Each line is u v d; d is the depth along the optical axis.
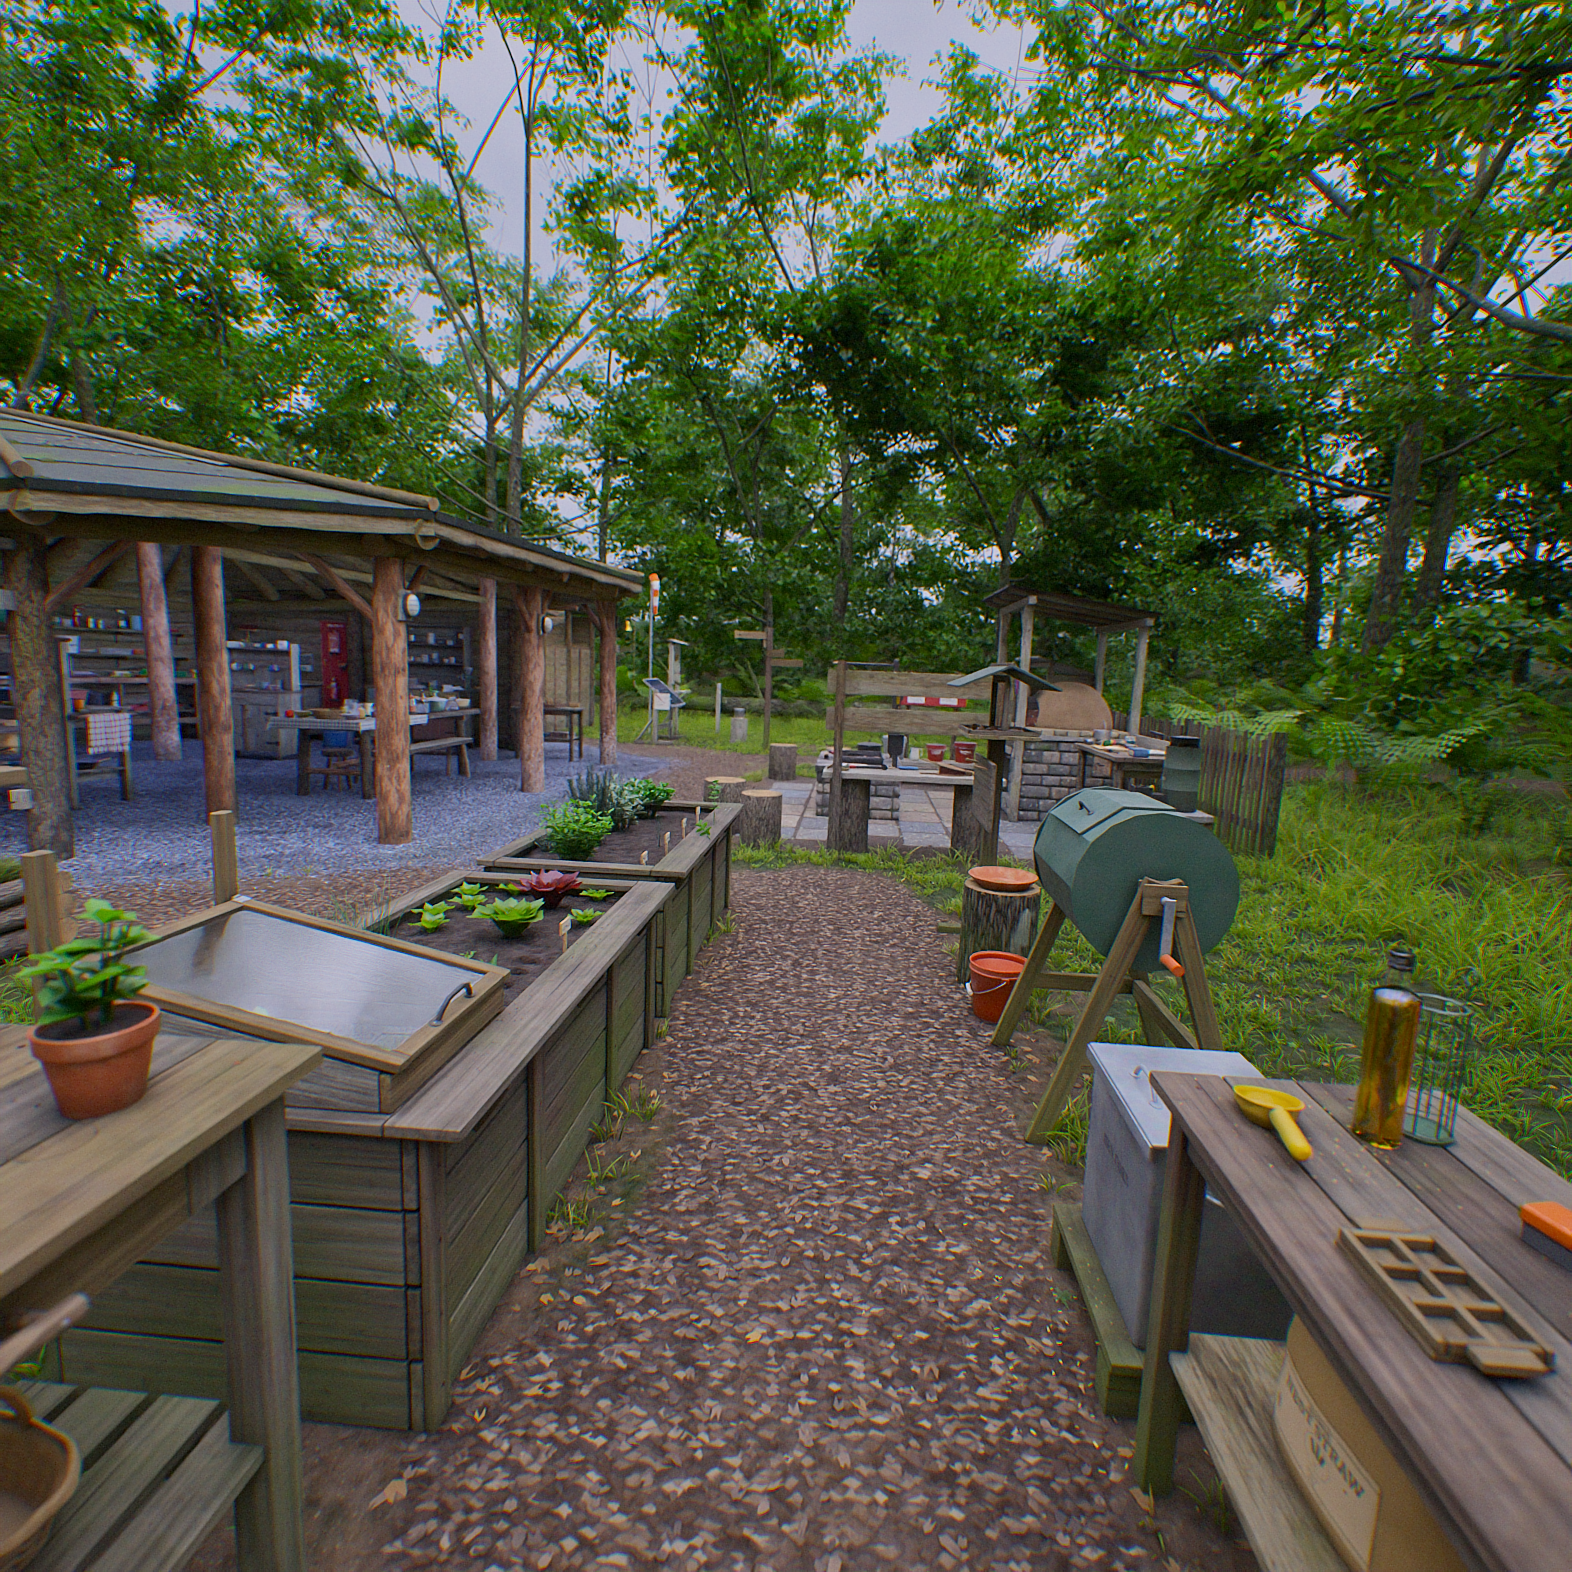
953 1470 1.459
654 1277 1.889
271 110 24.837
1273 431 20.547
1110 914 2.448
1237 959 4.172
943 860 6.214
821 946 4.183
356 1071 1.416
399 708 5.913
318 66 20.154
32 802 5.099
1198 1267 1.557
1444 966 4.269
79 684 10.940
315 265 22.201
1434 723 9.382
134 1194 0.829
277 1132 1.088
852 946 4.203
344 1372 1.481
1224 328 22.788
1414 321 13.596
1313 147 8.535
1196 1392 1.312
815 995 3.553
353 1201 1.433
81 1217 0.773
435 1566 1.272
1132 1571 1.305
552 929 2.603
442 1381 1.505
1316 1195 1.079
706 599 19.725
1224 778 7.039
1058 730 7.942
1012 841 7.031
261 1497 1.118
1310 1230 1.009
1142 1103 1.665
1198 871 2.413
